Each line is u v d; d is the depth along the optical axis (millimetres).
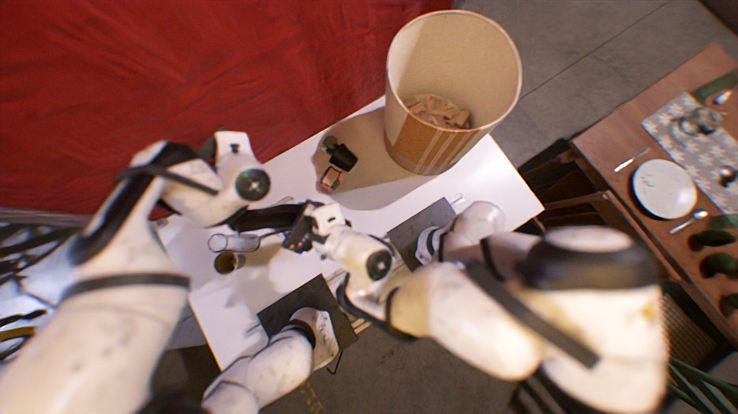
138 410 225
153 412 230
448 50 815
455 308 271
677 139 1004
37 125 472
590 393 230
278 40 588
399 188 999
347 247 449
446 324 276
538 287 242
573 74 1902
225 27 502
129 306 253
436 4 772
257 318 912
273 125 844
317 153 1026
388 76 645
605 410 225
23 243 1675
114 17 400
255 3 493
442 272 325
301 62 684
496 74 759
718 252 902
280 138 933
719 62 1067
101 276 255
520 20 1988
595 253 216
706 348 1108
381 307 401
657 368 209
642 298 205
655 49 1941
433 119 955
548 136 1812
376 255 431
